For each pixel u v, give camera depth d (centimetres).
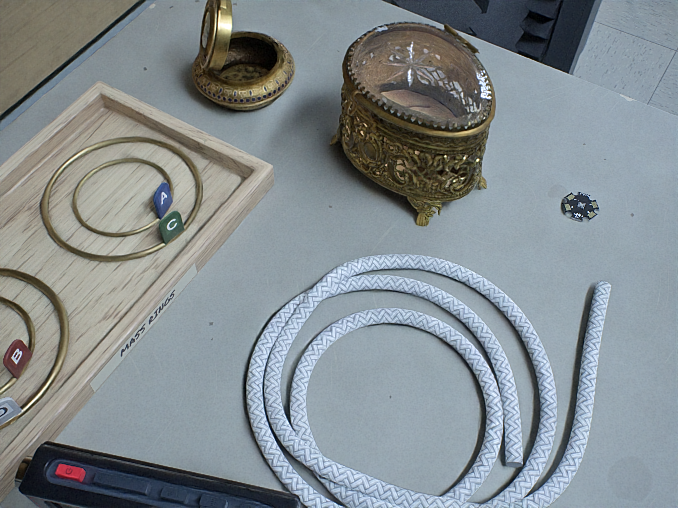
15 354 35.0
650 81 169.3
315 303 37.7
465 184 40.5
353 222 42.0
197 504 27.0
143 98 47.2
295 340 37.8
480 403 36.1
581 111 47.1
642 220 42.4
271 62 48.8
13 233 40.8
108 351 35.6
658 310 39.1
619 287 39.9
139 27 51.0
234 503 27.0
